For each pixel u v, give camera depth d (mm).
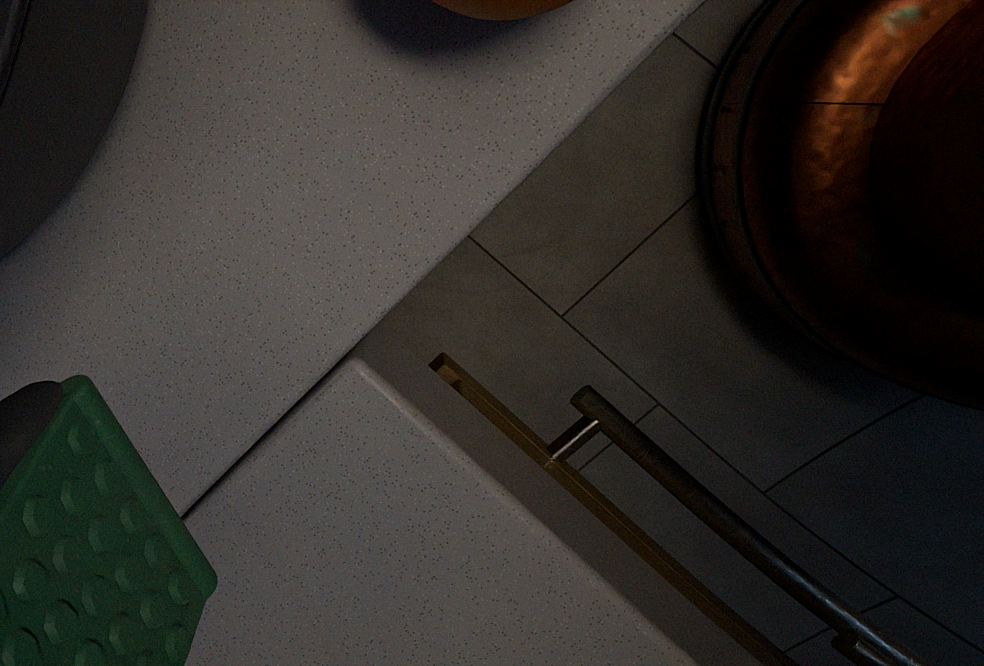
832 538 1067
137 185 300
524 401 1143
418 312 1163
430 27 264
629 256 1076
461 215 270
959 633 1056
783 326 1041
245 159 287
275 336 294
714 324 1062
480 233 1123
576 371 1118
